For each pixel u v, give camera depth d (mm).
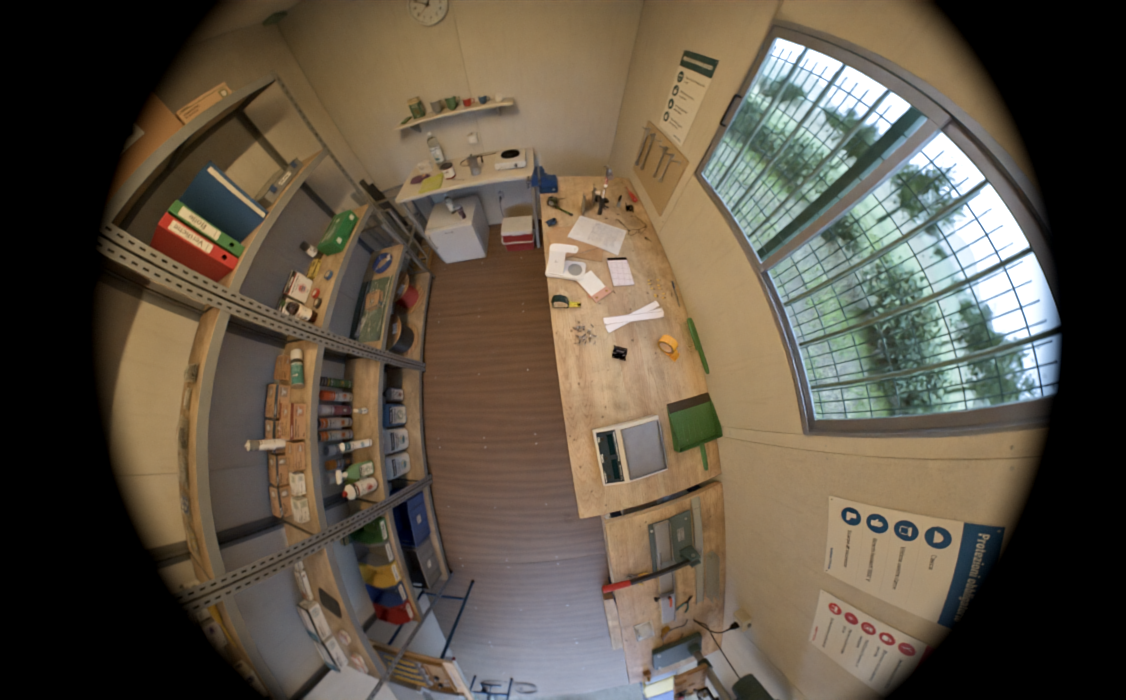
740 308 644
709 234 738
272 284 503
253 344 391
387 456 1066
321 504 395
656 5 380
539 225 2239
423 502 1126
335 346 721
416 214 1725
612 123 1287
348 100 565
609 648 737
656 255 1086
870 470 171
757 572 372
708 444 765
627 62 815
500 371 1674
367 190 1159
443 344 1704
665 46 511
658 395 832
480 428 1501
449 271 1960
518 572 1074
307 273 702
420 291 1744
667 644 352
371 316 1156
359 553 529
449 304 1838
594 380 837
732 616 361
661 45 527
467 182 1221
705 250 784
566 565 1134
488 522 1227
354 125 740
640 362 876
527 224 1853
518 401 1605
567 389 817
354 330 1106
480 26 498
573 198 1199
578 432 762
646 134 927
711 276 777
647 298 986
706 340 859
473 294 1891
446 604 829
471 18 439
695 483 703
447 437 1442
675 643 336
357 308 1164
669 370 873
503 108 1062
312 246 700
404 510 1074
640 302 975
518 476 1397
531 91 980
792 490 372
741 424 643
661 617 427
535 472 1421
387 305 1196
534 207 1605
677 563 514
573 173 1752
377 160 1082
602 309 947
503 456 1442
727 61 322
